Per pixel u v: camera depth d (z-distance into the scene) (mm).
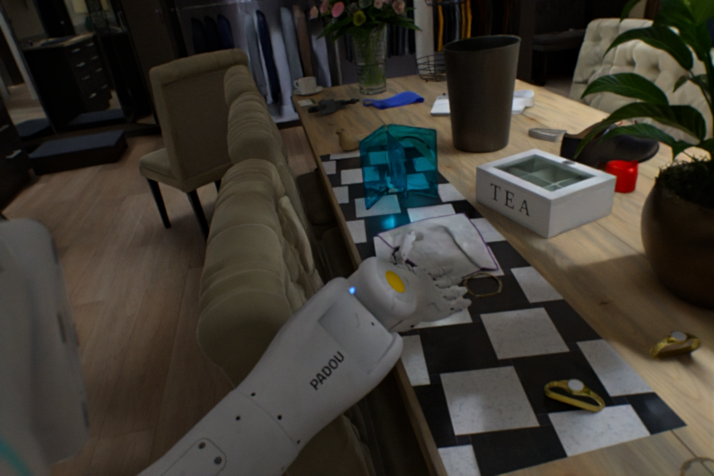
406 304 510
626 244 934
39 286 156
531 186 998
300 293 739
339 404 424
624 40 735
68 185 3883
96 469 1520
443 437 600
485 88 1312
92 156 4200
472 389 661
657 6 4156
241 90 1593
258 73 4357
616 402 618
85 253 2817
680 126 685
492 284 865
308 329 430
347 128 1790
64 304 195
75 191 3744
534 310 791
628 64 1615
